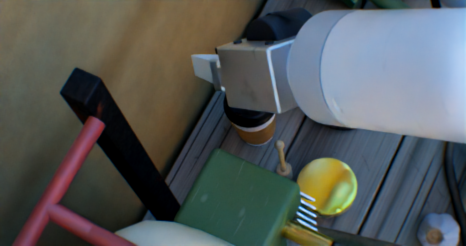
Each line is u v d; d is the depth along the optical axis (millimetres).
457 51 374
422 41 391
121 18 737
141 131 892
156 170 710
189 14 885
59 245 806
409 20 410
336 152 984
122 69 783
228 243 569
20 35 591
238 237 581
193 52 943
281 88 490
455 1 417
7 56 585
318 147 990
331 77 442
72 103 543
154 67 854
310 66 455
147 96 868
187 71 949
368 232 937
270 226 582
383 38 414
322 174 937
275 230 582
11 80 604
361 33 429
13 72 602
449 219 887
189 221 590
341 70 434
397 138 983
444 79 376
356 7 1069
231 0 992
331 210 918
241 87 515
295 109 1015
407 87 396
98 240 513
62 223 514
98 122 533
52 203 513
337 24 452
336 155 982
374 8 1065
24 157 669
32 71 628
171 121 967
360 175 968
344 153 982
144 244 533
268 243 578
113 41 741
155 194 733
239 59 507
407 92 397
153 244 532
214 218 589
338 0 1077
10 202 676
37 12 600
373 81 415
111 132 588
